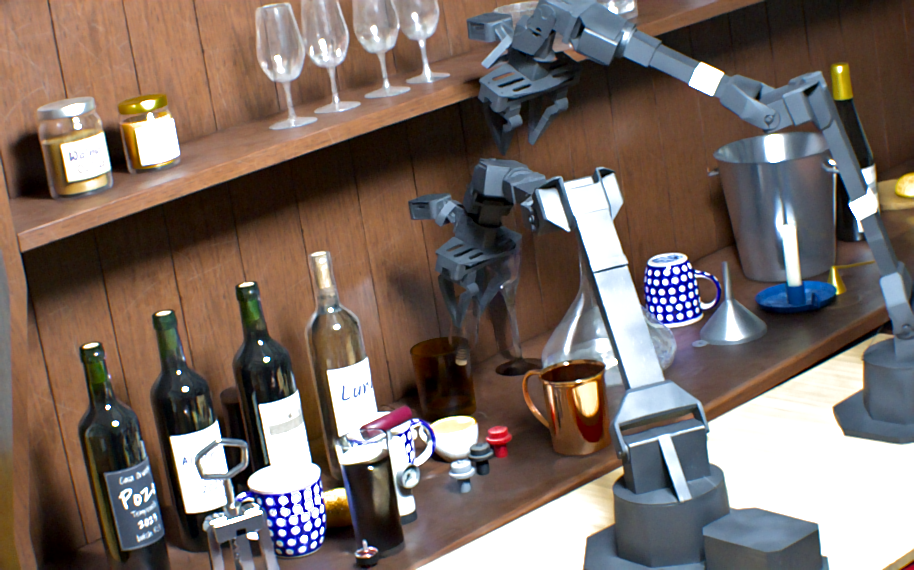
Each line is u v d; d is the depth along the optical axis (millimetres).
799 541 1991
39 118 2290
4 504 2332
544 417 2688
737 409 2547
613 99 3133
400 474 2369
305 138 2448
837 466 2303
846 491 2226
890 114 3703
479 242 2573
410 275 2852
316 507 2331
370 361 2811
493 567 2188
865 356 2413
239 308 2636
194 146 2501
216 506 2396
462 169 2909
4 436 2278
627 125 3162
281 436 2445
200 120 2565
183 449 2369
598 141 3115
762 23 3395
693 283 2978
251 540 2423
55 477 2448
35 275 2405
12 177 2369
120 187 2320
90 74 2437
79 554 2463
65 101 2323
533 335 3046
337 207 2744
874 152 3673
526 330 3034
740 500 2255
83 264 2454
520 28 2418
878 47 3657
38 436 2426
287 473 2387
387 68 2788
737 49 3350
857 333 2860
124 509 2289
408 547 2324
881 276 2370
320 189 2719
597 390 2512
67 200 2298
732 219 3137
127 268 2502
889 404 2376
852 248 3235
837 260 3182
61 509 2458
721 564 2036
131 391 2522
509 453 2575
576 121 3075
